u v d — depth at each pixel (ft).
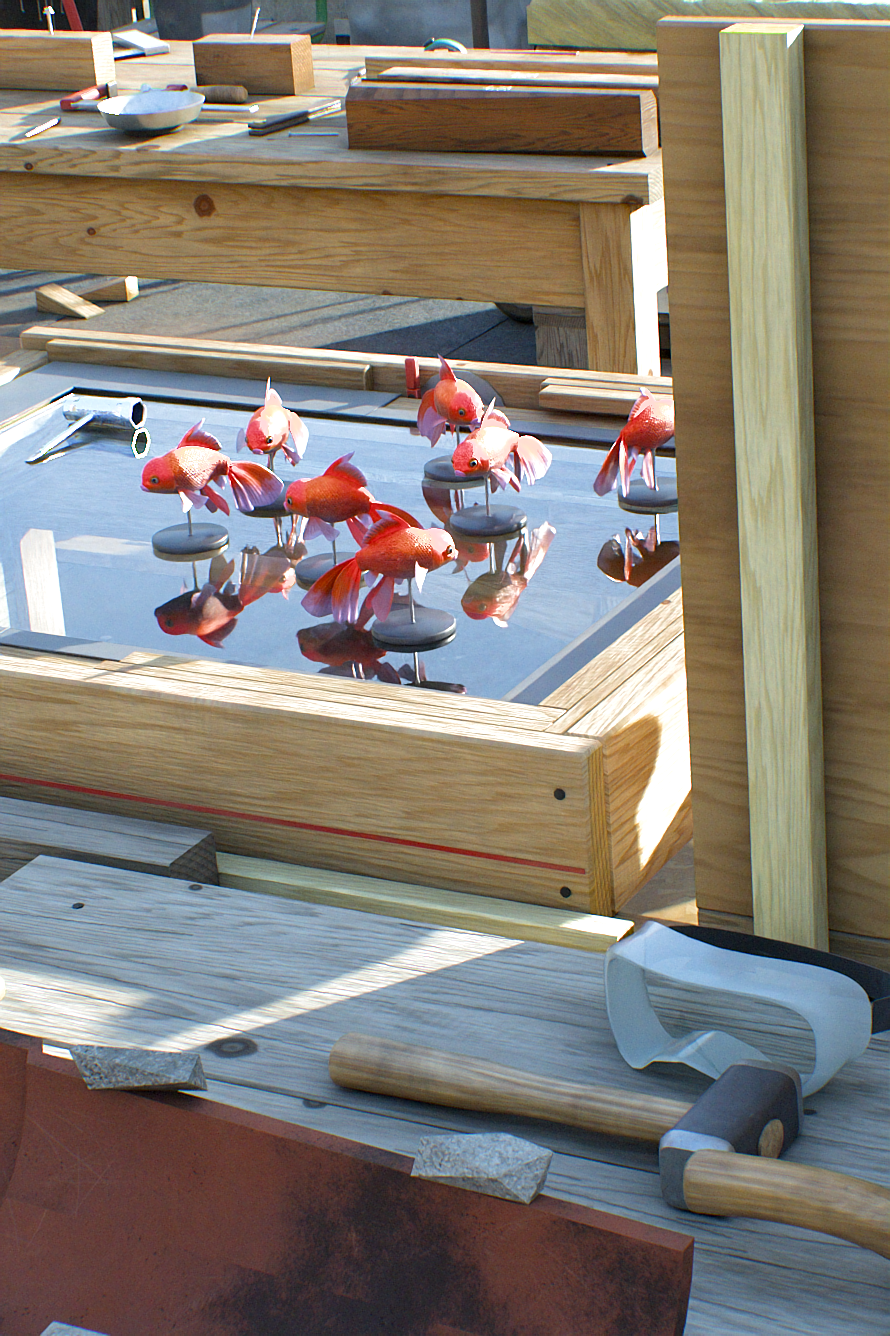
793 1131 5.444
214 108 14.217
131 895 6.618
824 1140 5.481
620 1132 5.457
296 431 8.555
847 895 6.244
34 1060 5.171
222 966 6.278
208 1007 6.117
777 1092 5.390
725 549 6.089
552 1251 4.721
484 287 13.250
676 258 5.909
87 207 14.094
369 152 13.308
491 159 13.008
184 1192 5.033
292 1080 5.820
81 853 6.875
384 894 6.768
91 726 7.112
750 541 5.954
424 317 21.309
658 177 12.646
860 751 6.109
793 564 5.927
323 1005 6.090
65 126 14.299
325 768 6.830
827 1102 5.603
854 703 6.076
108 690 7.049
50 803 7.260
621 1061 5.797
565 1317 4.705
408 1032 5.962
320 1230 4.913
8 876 7.007
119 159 13.768
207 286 22.527
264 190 13.605
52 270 14.319
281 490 8.227
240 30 24.707
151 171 13.709
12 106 14.835
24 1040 5.233
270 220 13.647
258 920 6.462
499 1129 5.598
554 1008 6.010
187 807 7.060
